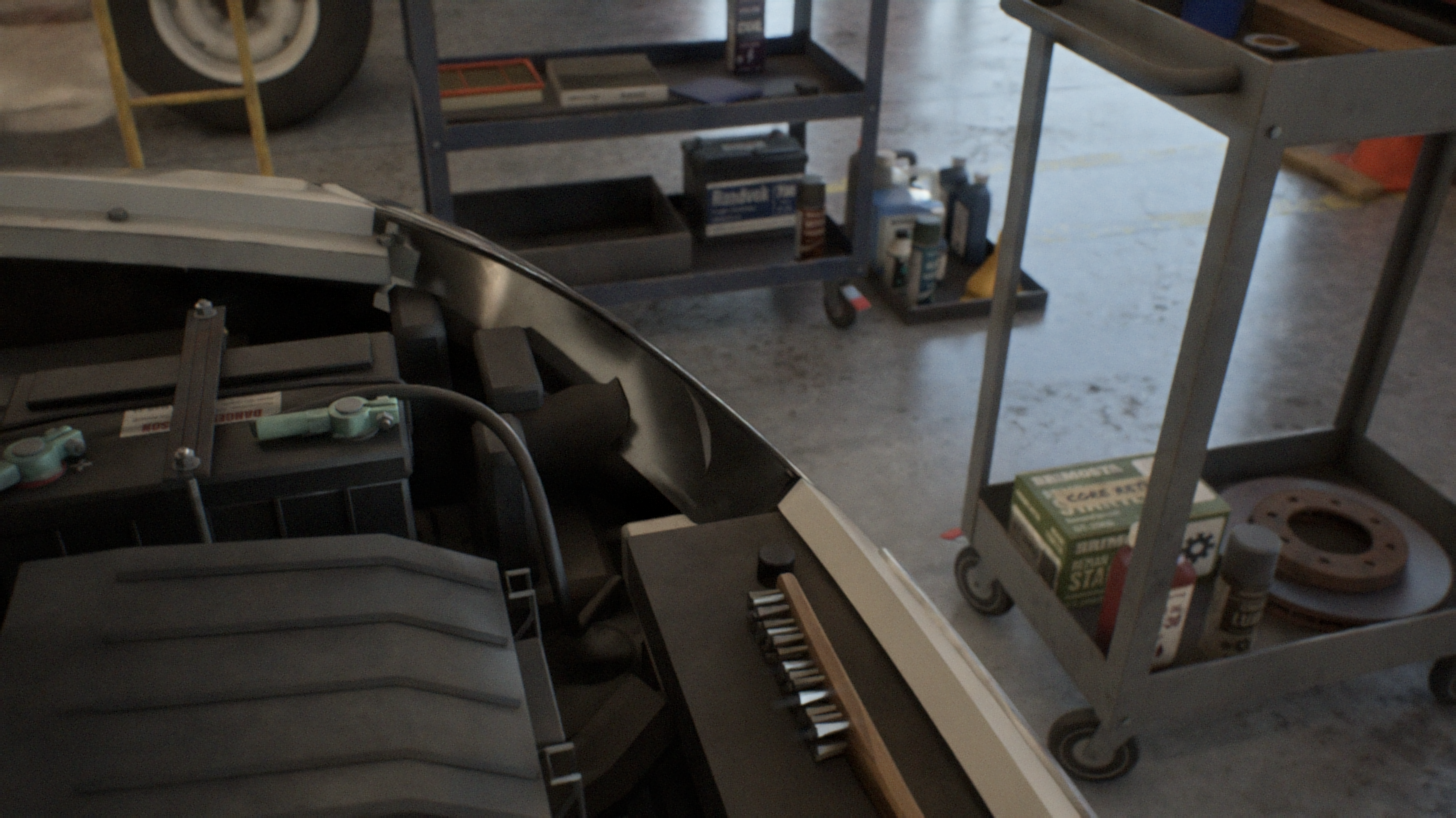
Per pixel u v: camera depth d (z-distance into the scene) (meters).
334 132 3.950
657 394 0.955
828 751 0.659
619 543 1.219
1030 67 1.573
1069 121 4.132
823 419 2.545
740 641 0.747
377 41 4.823
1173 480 1.405
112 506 0.773
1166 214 3.474
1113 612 1.641
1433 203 1.873
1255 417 2.574
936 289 3.049
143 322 1.184
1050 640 1.740
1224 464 2.062
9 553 0.774
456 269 1.017
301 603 0.648
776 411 2.569
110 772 0.538
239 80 3.814
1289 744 1.813
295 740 0.567
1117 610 1.631
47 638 0.606
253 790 0.540
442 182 2.424
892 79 4.497
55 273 1.138
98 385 0.862
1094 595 1.807
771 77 2.820
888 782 0.626
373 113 4.109
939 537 2.218
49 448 0.778
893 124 4.084
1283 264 3.207
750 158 2.852
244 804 0.533
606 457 0.969
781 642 0.710
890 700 0.708
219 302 1.150
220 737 0.563
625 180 2.970
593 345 0.988
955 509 2.289
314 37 3.820
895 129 4.043
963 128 4.060
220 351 0.876
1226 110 1.232
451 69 2.727
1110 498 1.807
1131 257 3.231
